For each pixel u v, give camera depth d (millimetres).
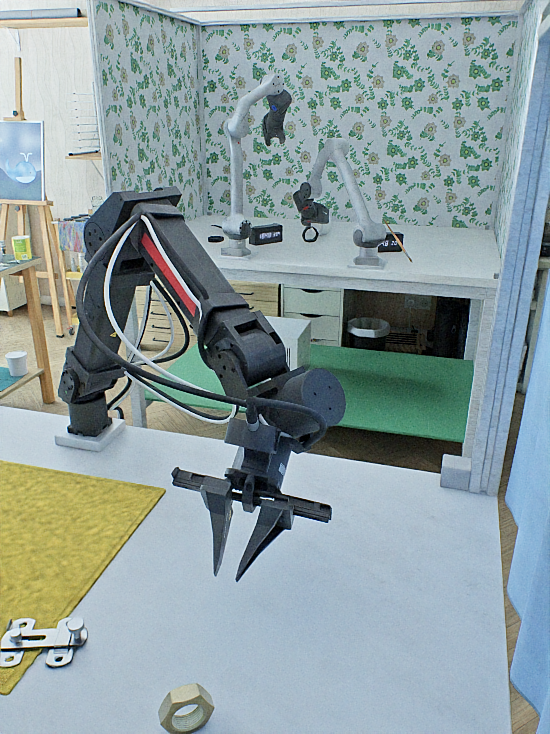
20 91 3858
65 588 696
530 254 738
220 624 654
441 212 2979
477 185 2890
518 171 708
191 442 1010
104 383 959
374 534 794
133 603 681
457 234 2821
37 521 809
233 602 683
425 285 2162
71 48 4017
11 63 4163
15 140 3886
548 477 588
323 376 638
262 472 630
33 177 3899
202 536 788
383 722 550
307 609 674
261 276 2317
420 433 2441
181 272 695
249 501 626
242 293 3510
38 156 3865
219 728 544
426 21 2697
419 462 2684
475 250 2502
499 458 848
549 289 727
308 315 3829
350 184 2218
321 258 2356
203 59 3012
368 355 3212
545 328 722
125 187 2480
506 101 2729
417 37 2729
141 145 2567
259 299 3535
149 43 2538
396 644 631
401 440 2862
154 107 2639
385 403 2689
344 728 545
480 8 3346
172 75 2768
